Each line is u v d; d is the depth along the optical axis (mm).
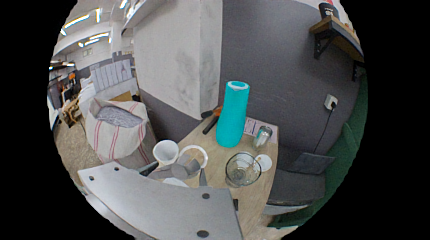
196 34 385
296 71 370
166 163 250
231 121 353
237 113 342
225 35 521
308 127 388
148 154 738
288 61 381
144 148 683
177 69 528
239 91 302
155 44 572
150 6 393
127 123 654
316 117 341
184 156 120
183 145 416
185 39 426
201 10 330
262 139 338
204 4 328
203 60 452
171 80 594
